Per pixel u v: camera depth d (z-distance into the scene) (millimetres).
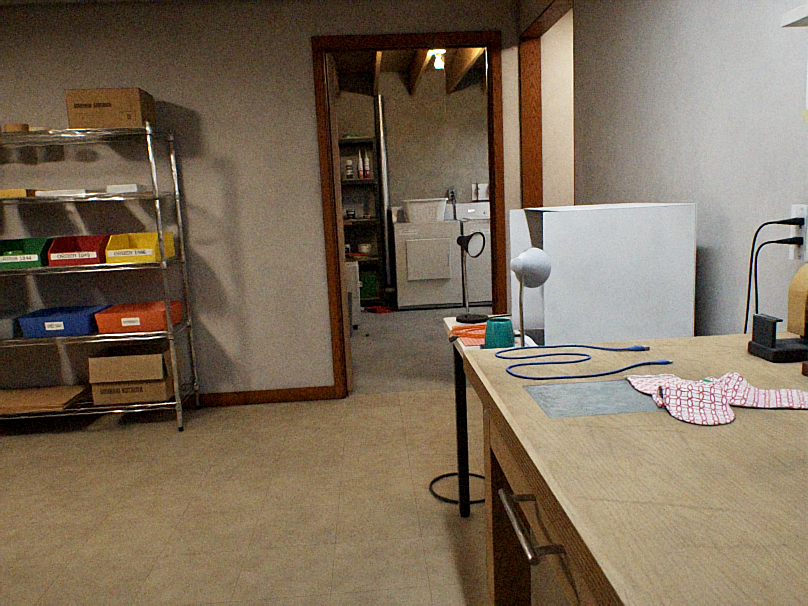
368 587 2068
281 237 3876
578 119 2831
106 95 3354
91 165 3745
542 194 3920
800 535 548
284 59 3719
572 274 1714
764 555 521
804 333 1130
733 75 1641
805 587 478
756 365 1059
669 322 1752
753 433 774
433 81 7374
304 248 3895
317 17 3694
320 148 3798
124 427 3701
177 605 2021
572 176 3926
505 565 1222
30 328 3476
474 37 3753
